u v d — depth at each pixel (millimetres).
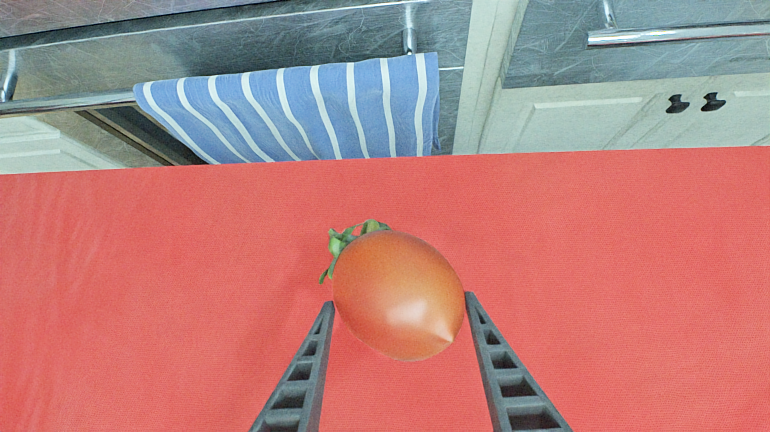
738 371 375
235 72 578
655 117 780
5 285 494
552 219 432
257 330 441
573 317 406
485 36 582
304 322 437
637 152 439
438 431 395
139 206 498
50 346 466
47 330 472
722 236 407
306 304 442
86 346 461
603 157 442
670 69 596
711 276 399
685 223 414
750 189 415
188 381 437
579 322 404
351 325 171
